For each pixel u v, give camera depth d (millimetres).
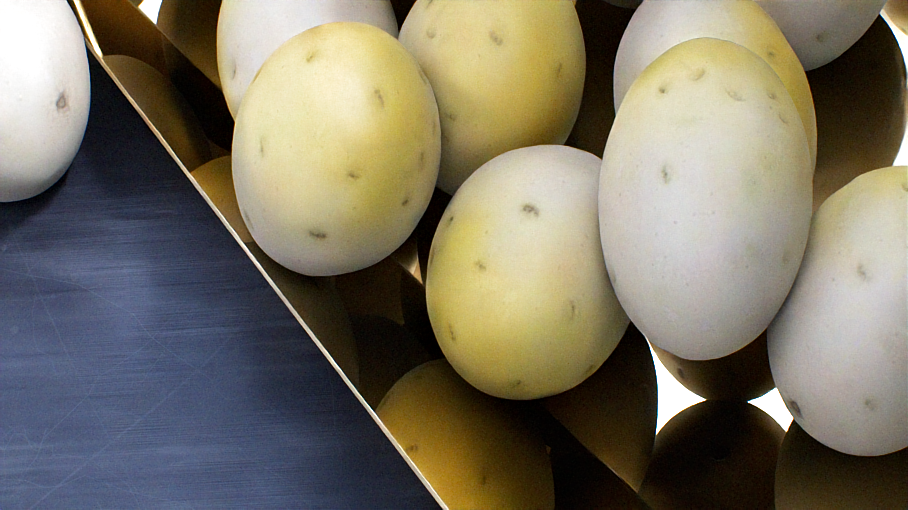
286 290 536
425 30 550
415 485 545
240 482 552
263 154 520
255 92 526
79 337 580
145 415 566
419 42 551
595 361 530
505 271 516
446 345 529
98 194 603
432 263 531
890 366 499
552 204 520
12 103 574
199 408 564
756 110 494
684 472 535
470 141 548
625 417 545
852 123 580
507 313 516
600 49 604
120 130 614
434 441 510
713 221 488
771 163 491
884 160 573
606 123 591
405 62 526
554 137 556
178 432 562
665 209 491
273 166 518
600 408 547
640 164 496
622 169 501
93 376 574
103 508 553
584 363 527
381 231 525
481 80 542
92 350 578
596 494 525
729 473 533
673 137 493
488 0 544
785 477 531
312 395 562
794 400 512
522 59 542
